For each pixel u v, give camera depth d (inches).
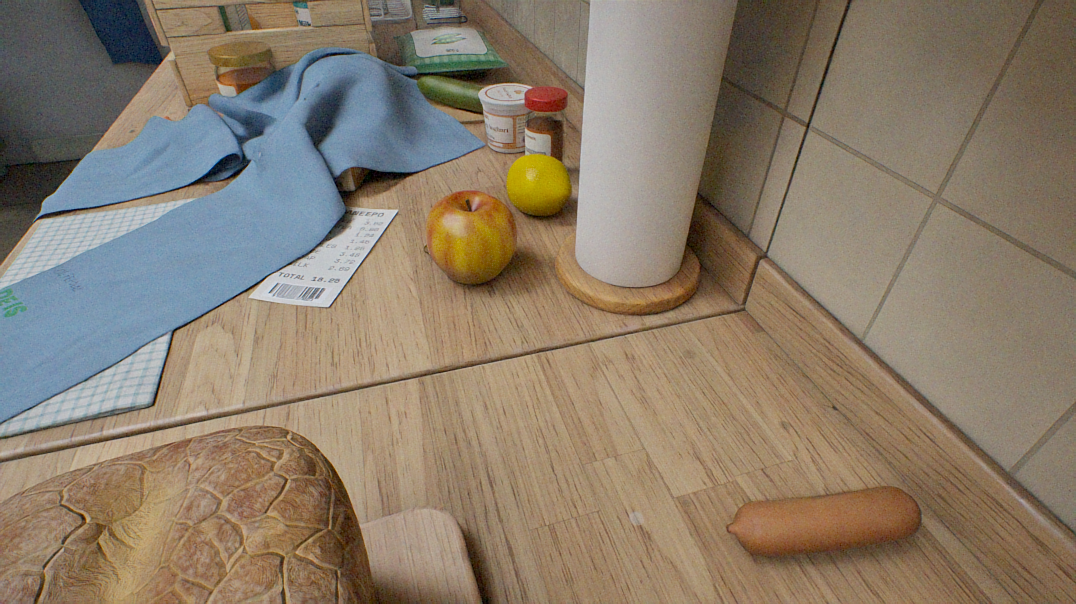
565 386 14.91
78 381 14.69
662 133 14.14
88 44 98.79
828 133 13.29
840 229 13.46
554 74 30.88
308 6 29.15
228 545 5.64
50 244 19.90
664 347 16.13
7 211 92.84
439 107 31.00
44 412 13.90
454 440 13.50
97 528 5.88
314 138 23.28
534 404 14.41
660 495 12.37
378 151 23.85
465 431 13.71
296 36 29.77
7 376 14.78
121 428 13.72
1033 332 9.68
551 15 30.56
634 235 16.13
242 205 22.29
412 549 10.60
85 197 22.57
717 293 18.16
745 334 16.60
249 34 29.00
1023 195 9.45
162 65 37.45
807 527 10.77
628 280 17.19
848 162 12.87
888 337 12.66
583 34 26.70
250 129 27.14
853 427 13.90
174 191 23.41
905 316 12.13
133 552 5.90
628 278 17.14
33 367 15.05
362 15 30.23
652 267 16.92
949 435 11.36
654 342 16.29
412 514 11.16
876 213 12.38
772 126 15.14
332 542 5.97
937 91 10.56
